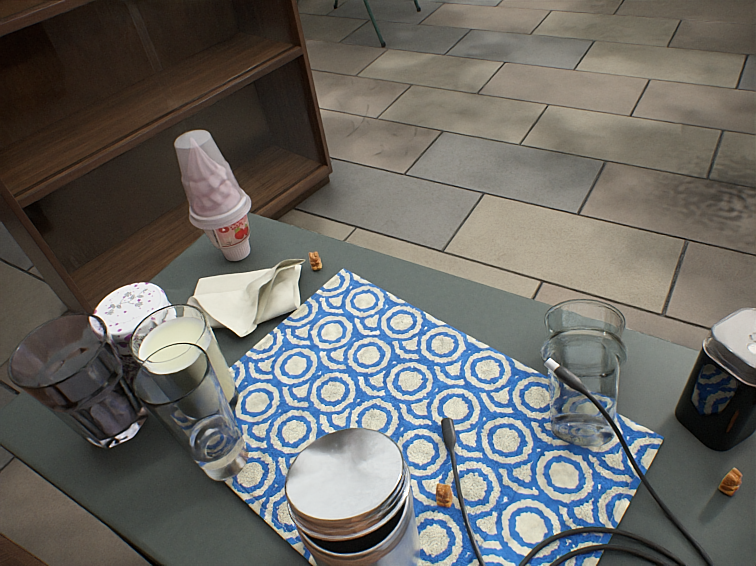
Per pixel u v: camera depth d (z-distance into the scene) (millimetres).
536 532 452
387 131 2169
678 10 2628
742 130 1879
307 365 604
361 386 575
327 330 636
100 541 1141
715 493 460
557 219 1674
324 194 1919
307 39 2967
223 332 660
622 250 1547
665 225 1597
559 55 2449
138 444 564
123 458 555
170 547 485
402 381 573
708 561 422
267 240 774
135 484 533
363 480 379
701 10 2596
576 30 2612
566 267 1527
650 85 2167
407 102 2317
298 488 384
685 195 1679
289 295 660
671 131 1927
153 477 536
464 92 2326
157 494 523
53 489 1240
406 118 2223
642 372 550
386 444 405
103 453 562
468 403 545
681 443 494
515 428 520
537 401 537
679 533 442
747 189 1663
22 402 622
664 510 451
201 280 723
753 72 2139
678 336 1321
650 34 2484
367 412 552
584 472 482
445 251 1638
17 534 1174
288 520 485
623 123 2000
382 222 1769
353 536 359
